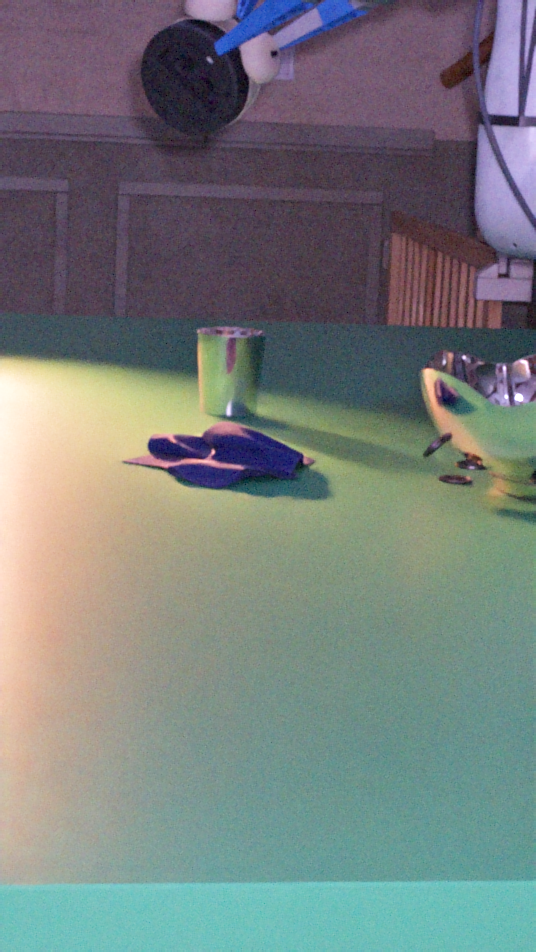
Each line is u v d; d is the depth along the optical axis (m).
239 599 1.280
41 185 4.330
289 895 0.836
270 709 1.062
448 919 0.847
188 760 0.978
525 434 1.552
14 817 0.894
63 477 1.630
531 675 1.145
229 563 1.372
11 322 2.576
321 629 1.220
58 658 1.135
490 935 0.851
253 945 0.838
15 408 1.942
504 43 2.333
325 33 4.349
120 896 0.826
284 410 2.004
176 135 4.335
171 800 0.923
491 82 2.350
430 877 0.849
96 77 4.307
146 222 4.379
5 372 2.162
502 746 1.021
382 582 1.340
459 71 4.329
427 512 1.564
